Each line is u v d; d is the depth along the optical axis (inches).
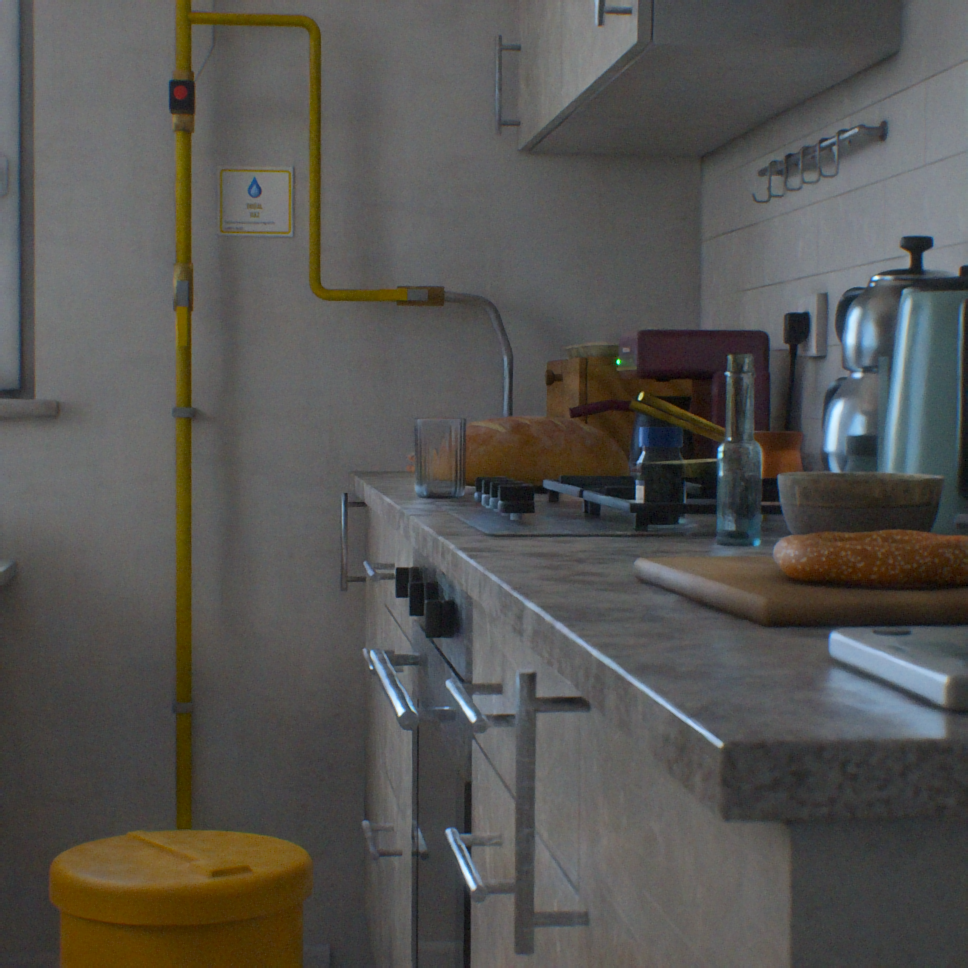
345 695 139.55
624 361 116.52
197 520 137.93
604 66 104.98
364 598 139.40
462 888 73.67
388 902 115.78
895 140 98.19
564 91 118.25
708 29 96.53
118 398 137.00
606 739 45.49
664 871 39.15
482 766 69.51
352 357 138.59
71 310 136.41
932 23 92.90
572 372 124.47
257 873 106.30
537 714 56.33
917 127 94.97
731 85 108.74
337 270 138.22
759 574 50.33
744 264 128.04
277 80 137.22
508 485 80.22
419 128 138.40
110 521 137.30
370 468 139.05
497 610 55.65
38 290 136.11
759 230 124.29
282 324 137.98
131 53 136.09
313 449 138.58
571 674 42.92
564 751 51.52
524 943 47.60
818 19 97.08
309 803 139.61
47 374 136.42
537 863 56.30
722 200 134.00
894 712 32.24
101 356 136.76
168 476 137.59
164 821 138.59
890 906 30.23
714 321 136.26
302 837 139.66
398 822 108.17
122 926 104.52
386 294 135.19
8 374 137.95
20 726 137.25
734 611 46.33
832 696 33.95
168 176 136.71
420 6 138.04
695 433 117.93
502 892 57.86
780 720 31.36
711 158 137.19
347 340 138.50
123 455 137.20
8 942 137.80
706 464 91.48
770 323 121.65
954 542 46.79
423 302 136.69
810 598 44.46
